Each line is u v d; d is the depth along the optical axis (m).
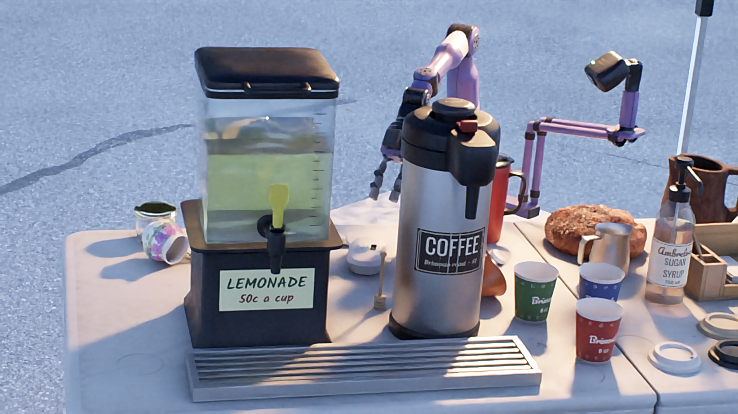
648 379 2.213
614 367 2.246
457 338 2.256
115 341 2.221
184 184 5.074
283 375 2.111
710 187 2.696
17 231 4.549
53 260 4.344
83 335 2.234
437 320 2.249
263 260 2.153
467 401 2.106
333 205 4.965
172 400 2.051
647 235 2.821
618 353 2.295
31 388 3.560
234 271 2.148
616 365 2.253
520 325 2.375
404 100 2.668
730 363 2.269
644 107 6.454
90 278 2.447
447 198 2.171
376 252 2.555
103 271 2.479
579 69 7.053
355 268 2.527
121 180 5.072
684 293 2.551
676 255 2.447
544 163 5.572
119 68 6.520
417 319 2.257
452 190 2.167
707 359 2.295
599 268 2.423
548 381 2.185
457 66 2.874
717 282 2.511
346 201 5.013
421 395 2.114
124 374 2.118
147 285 2.434
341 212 3.079
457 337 2.265
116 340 2.225
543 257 2.678
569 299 2.492
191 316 2.279
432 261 2.213
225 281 2.151
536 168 2.921
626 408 2.160
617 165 5.607
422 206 2.189
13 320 3.926
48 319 3.946
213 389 2.047
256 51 2.191
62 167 5.165
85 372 2.116
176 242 2.559
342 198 5.040
